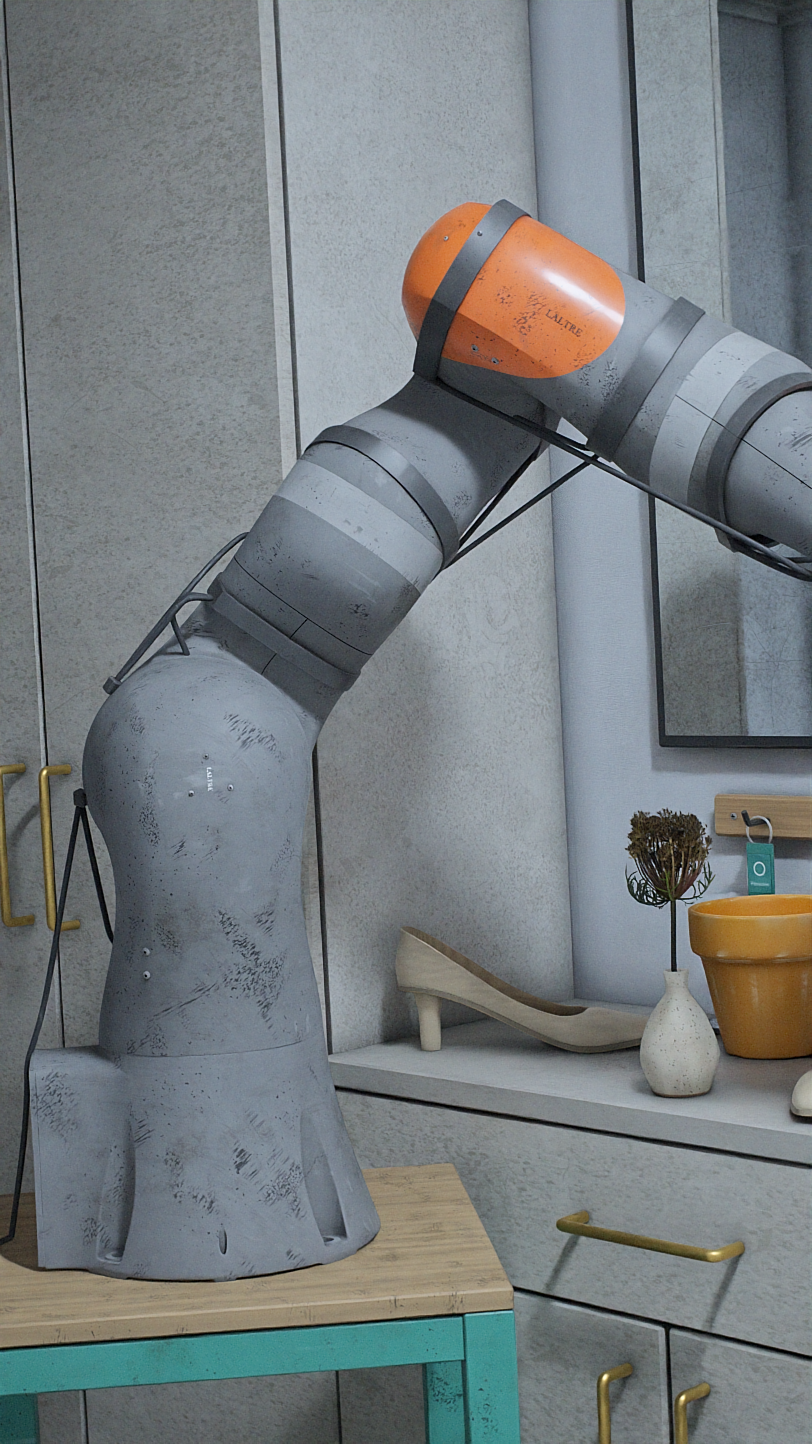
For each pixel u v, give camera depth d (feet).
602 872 7.763
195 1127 5.572
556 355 5.515
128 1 7.352
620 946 7.730
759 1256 5.917
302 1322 5.295
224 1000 5.572
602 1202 6.286
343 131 7.133
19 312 7.901
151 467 7.438
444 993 7.000
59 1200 5.670
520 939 7.696
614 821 7.709
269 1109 5.616
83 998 7.909
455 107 7.472
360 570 5.657
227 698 5.565
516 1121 6.495
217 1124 5.573
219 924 5.520
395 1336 5.322
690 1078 6.209
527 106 7.707
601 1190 6.286
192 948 5.531
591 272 5.535
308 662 5.817
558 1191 6.400
